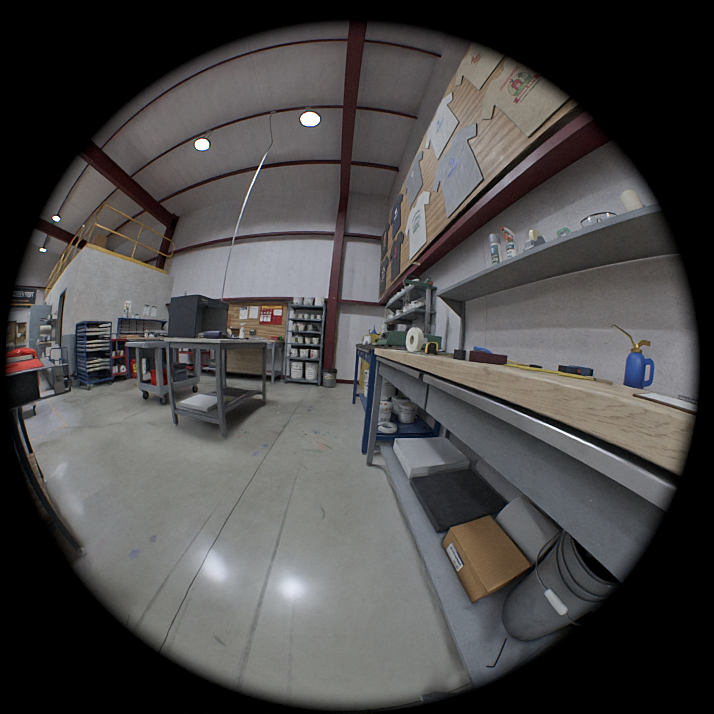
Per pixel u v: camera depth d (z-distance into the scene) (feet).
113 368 6.051
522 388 0.607
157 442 3.392
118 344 7.198
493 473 2.757
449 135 2.208
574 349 1.454
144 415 4.405
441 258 5.417
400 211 7.545
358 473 4.157
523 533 1.084
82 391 3.348
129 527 0.870
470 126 1.401
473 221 3.069
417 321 7.673
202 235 12.209
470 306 4.092
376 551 2.028
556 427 0.416
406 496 2.617
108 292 5.464
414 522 2.041
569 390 0.373
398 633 0.636
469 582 0.858
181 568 0.878
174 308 4.170
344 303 13.966
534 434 0.508
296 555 1.830
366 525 2.587
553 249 1.128
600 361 1.021
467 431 1.088
